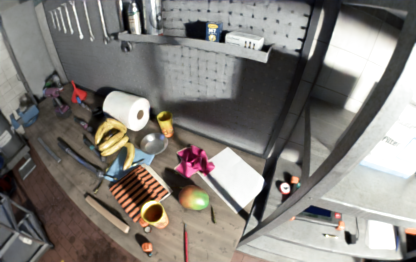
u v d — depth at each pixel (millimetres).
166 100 867
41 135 841
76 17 728
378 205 239
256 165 792
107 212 544
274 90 575
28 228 823
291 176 722
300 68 477
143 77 831
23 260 584
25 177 1358
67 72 1268
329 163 233
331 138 394
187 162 745
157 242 515
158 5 486
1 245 414
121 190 637
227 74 620
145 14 494
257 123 705
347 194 272
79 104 1076
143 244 480
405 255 309
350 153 187
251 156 832
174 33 589
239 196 673
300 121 629
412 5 67
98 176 672
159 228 557
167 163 784
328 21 368
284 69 511
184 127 937
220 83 659
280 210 397
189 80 715
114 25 679
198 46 484
